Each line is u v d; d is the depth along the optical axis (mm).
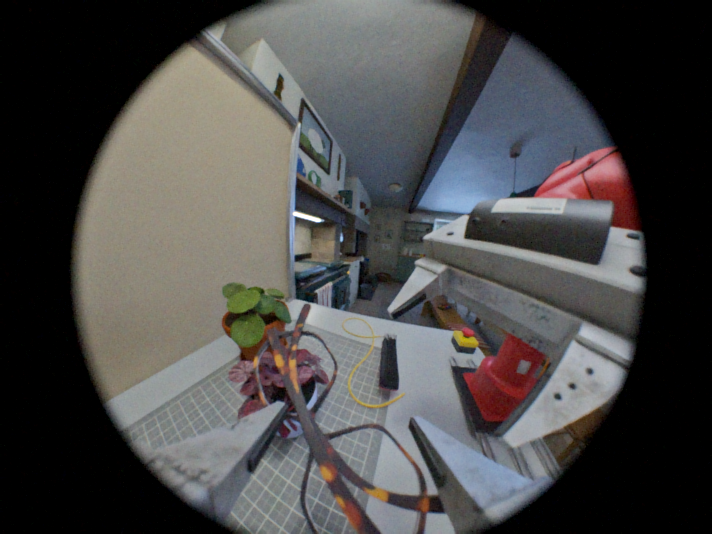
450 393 273
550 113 436
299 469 131
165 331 226
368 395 275
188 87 145
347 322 577
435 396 270
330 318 596
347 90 728
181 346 260
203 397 193
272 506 79
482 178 1639
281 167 528
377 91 723
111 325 118
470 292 87
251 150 379
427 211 3959
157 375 187
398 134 1173
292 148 544
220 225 351
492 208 68
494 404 189
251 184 420
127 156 107
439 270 96
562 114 389
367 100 811
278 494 94
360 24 303
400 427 209
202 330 322
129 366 138
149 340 188
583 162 64
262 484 101
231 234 391
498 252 62
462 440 170
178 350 252
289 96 641
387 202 3693
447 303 1740
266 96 337
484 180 1674
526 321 54
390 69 546
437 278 97
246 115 314
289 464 135
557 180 95
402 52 430
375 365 364
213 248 342
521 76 333
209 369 261
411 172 1931
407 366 365
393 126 1072
